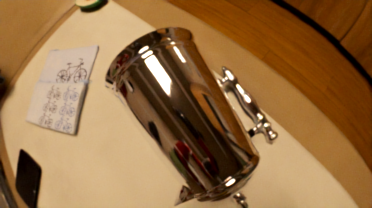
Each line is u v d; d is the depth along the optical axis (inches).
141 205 9.06
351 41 29.14
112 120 11.11
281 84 10.15
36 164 10.39
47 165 10.82
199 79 6.45
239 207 8.26
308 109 9.34
